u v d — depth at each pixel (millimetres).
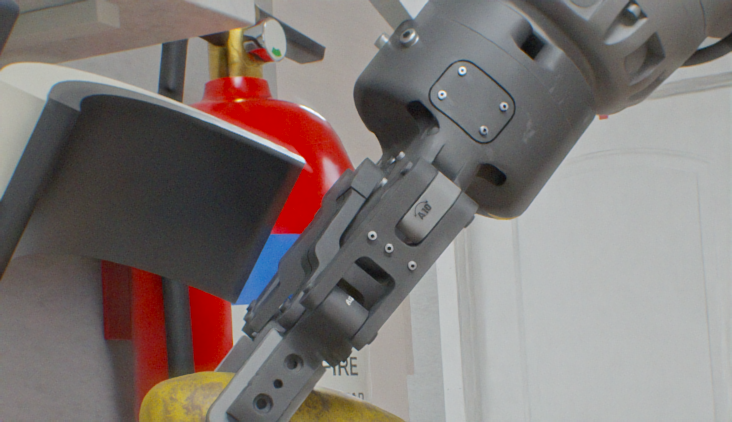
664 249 4869
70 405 1047
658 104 4898
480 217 5147
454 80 562
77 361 1057
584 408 4959
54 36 868
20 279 1017
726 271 4779
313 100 1551
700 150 4832
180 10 877
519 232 5094
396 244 525
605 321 4942
